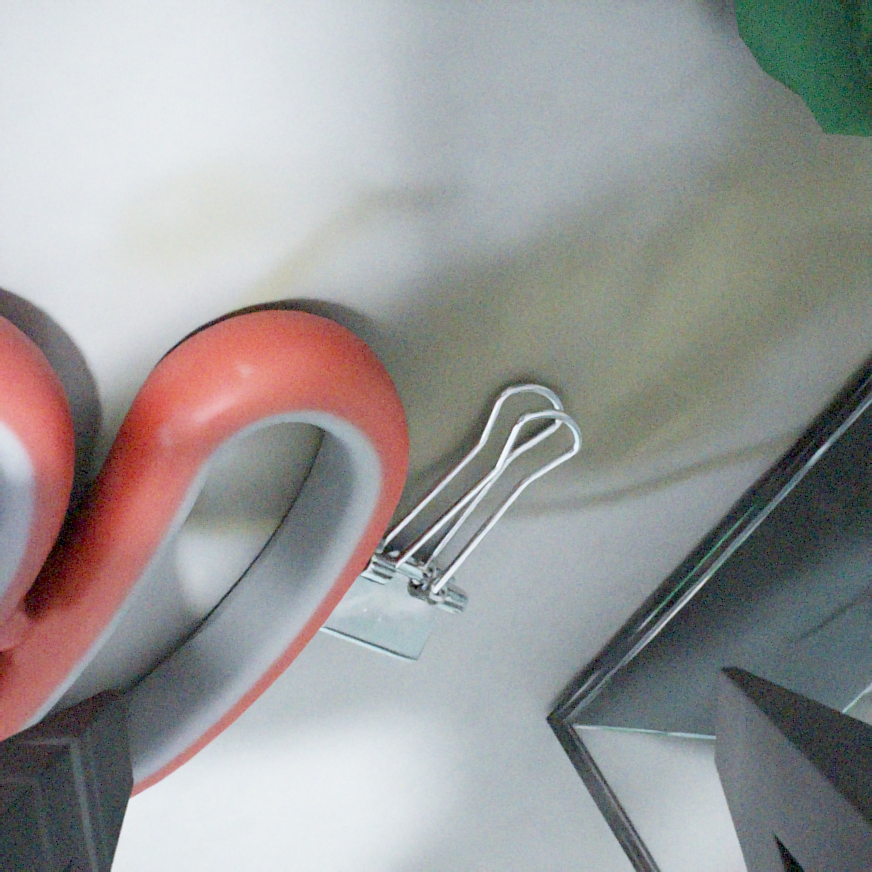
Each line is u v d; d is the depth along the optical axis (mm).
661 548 211
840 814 108
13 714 154
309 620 165
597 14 139
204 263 140
